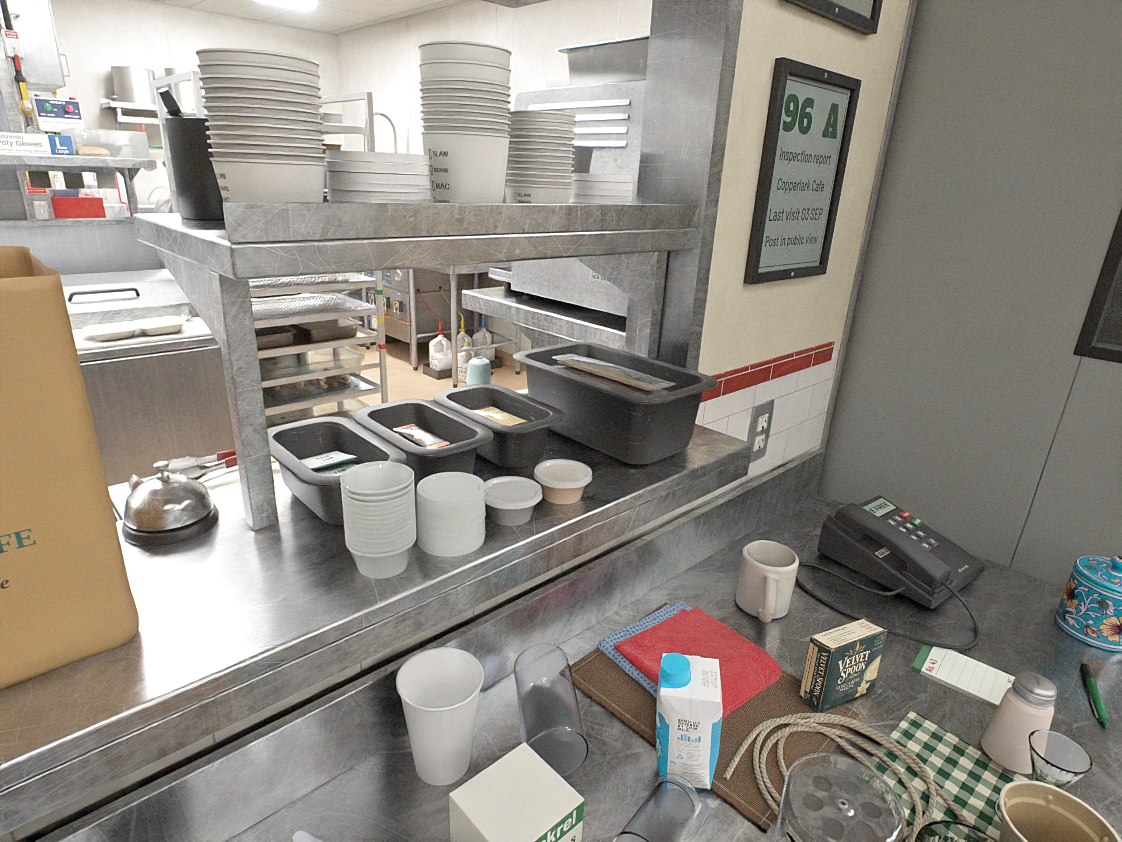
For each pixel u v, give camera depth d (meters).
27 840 0.532
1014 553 1.215
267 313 2.862
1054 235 1.069
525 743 0.644
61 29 5.003
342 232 0.567
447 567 0.598
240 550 0.609
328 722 0.667
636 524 0.774
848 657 0.796
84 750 0.415
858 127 1.123
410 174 0.698
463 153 0.681
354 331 3.011
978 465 1.226
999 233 1.124
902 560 1.075
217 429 2.513
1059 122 1.033
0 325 0.383
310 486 0.643
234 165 0.549
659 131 0.920
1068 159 1.035
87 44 5.131
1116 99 0.979
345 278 2.937
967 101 1.116
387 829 0.643
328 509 0.637
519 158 0.763
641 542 0.980
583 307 1.274
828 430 1.412
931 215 1.194
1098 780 0.732
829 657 0.780
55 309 0.398
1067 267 1.065
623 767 0.723
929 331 1.238
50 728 0.412
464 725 0.665
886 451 1.347
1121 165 0.991
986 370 1.183
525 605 0.829
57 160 2.422
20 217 2.684
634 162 1.033
